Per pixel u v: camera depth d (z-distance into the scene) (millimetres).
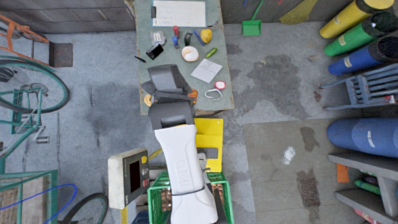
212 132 1313
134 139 1384
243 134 1438
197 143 629
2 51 1435
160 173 1219
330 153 1448
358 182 1389
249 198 1363
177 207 173
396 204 1024
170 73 207
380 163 1099
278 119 1474
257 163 1403
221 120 1331
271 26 1607
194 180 182
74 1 1145
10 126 977
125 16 1312
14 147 944
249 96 1491
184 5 726
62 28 1393
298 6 1370
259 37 1583
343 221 1370
